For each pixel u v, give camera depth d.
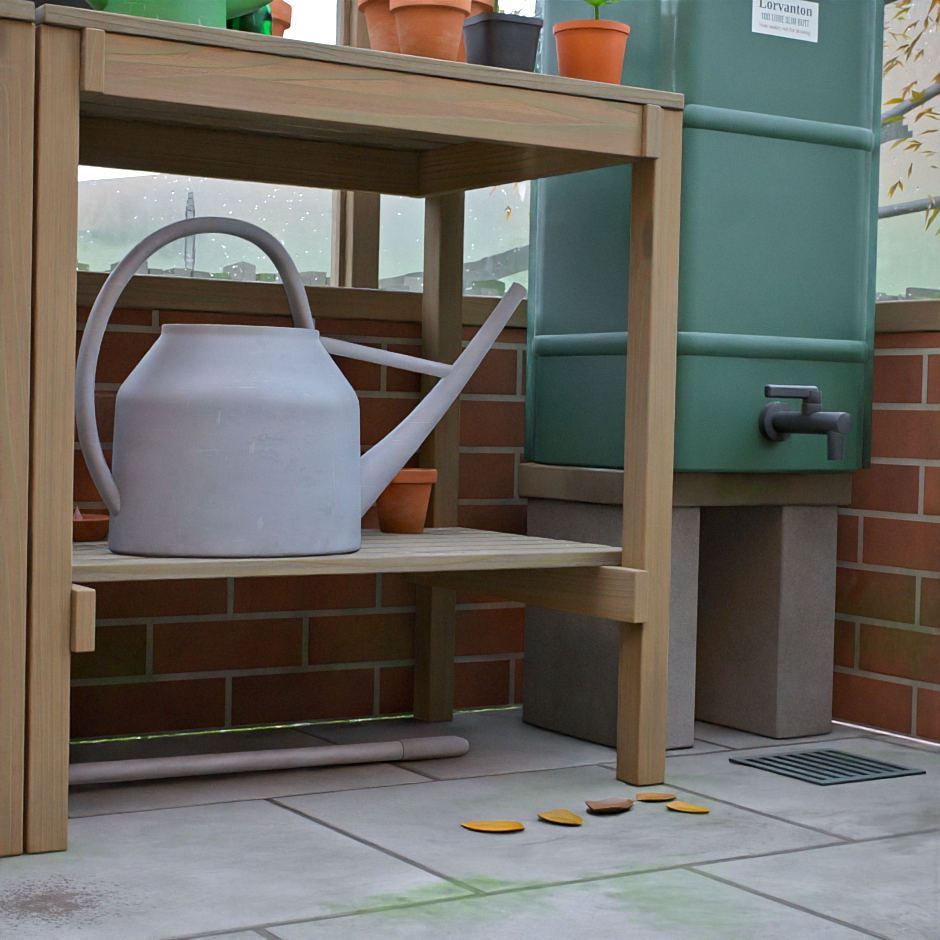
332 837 1.832
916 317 2.474
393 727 2.474
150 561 1.856
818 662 2.475
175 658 2.382
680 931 1.528
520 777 2.157
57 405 1.727
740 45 2.290
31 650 1.723
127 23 1.743
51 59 1.710
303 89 1.847
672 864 1.756
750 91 2.301
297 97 1.844
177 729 2.388
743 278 2.307
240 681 2.433
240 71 1.810
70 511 1.737
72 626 1.742
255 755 2.114
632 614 2.089
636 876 1.707
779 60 2.325
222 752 2.270
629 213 2.306
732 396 2.306
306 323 2.031
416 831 1.868
